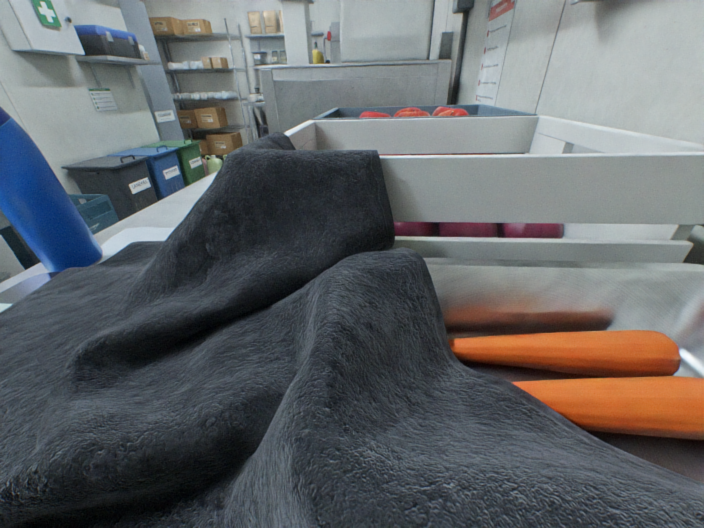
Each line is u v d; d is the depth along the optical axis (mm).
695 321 207
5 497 115
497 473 98
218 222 231
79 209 1661
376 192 219
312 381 124
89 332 224
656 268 201
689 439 167
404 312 193
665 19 343
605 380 168
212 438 144
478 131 458
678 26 328
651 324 218
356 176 218
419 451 111
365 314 172
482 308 225
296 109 1235
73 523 135
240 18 4263
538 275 209
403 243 254
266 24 4152
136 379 185
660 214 224
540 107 600
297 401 118
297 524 95
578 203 225
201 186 635
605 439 168
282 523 104
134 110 2722
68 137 2155
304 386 123
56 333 224
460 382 175
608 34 427
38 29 1828
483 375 180
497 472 99
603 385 164
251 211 231
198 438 142
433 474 97
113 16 2496
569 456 120
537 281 211
